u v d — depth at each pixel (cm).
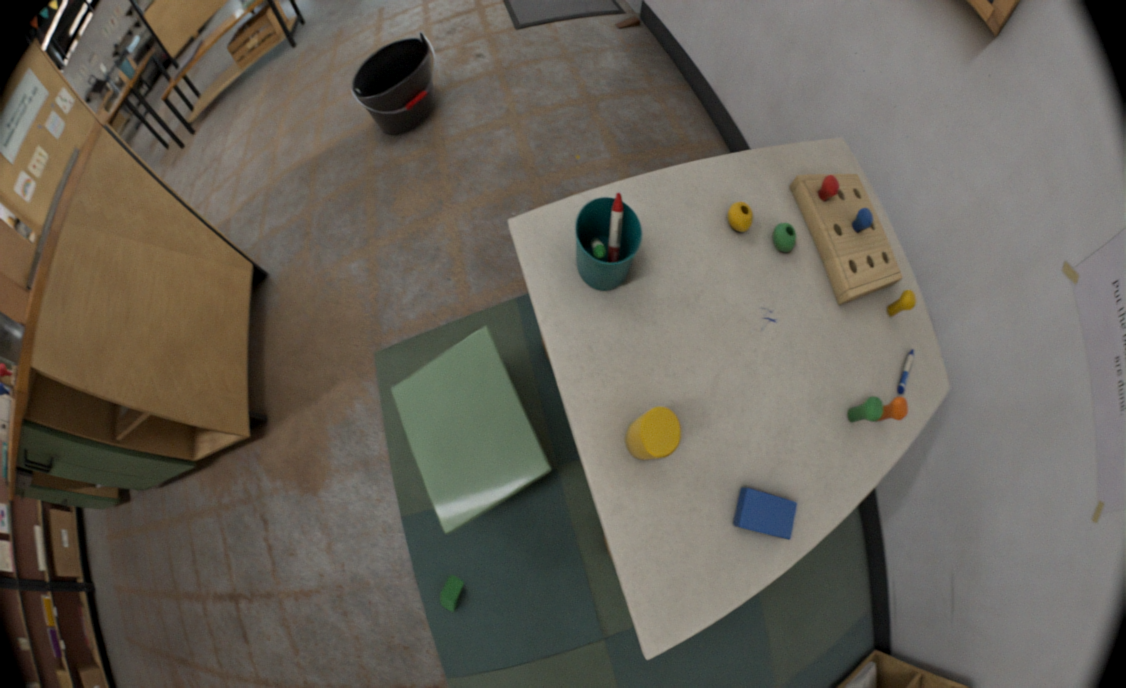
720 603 37.5
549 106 119.6
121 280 35.0
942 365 44.1
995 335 32.0
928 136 38.2
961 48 20.3
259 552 82.2
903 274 48.6
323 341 99.0
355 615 79.8
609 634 79.8
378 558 84.3
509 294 101.5
